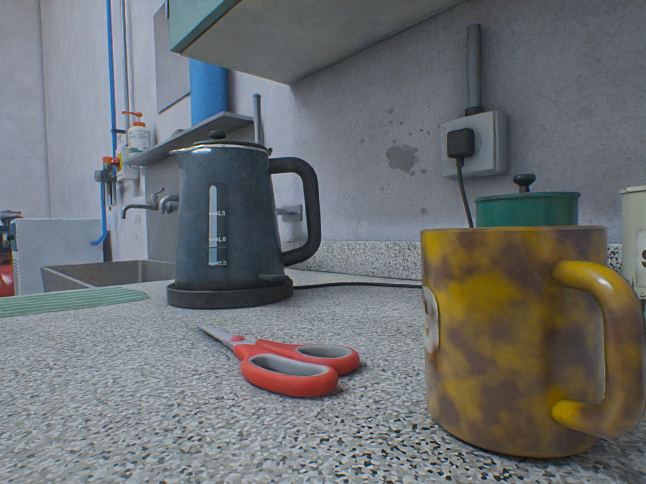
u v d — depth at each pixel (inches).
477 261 6.43
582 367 6.24
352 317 17.06
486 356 6.45
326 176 35.69
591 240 6.19
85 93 103.65
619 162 19.66
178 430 7.68
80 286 38.09
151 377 10.54
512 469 6.20
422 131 28.02
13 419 8.31
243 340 12.66
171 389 9.70
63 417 8.35
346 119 33.52
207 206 20.18
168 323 16.78
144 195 72.60
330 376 9.12
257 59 32.98
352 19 27.04
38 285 81.13
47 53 145.49
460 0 25.08
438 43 26.79
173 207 61.37
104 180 79.34
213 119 42.17
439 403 7.26
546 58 21.90
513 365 6.26
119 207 84.92
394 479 6.02
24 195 150.82
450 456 6.59
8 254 99.34
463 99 25.63
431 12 26.43
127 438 7.43
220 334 13.49
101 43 89.94
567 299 6.10
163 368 11.22
